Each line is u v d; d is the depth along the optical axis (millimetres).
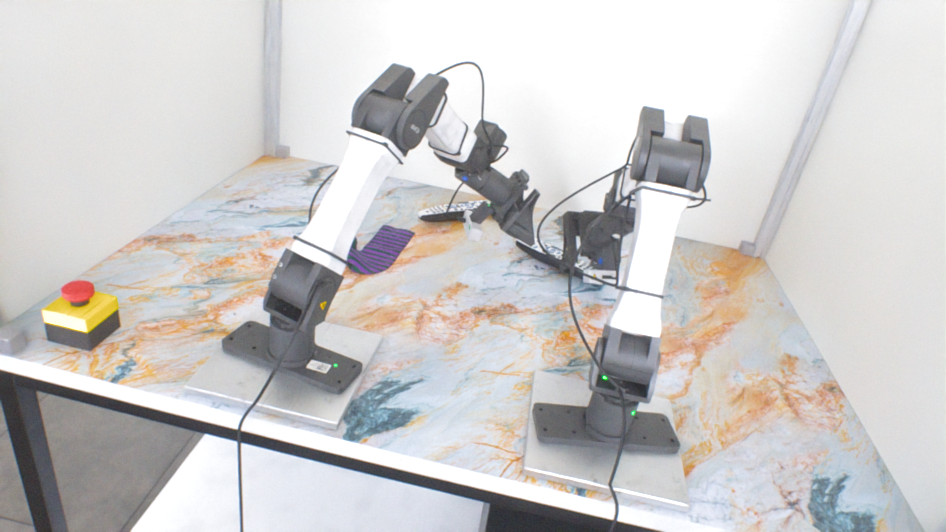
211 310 996
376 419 839
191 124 1258
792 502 821
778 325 1250
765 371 1093
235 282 1079
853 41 1295
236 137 1460
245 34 1395
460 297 1153
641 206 817
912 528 811
